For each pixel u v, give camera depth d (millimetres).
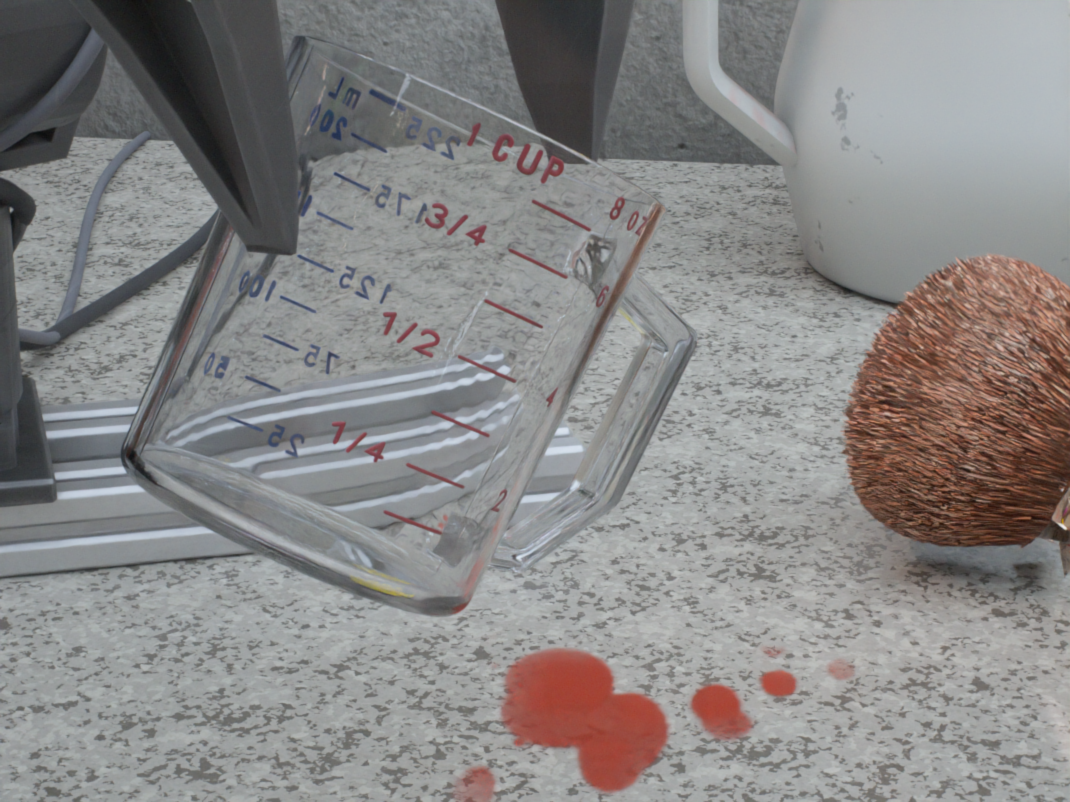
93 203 811
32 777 450
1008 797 448
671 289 743
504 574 540
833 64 710
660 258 774
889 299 727
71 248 775
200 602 524
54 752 459
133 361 673
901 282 720
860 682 492
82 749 461
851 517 574
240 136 353
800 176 734
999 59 681
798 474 599
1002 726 475
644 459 607
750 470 601
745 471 601
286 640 507
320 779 451
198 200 832
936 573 544
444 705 480
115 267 756
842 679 493
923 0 687
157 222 805
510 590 532
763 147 733
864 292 733
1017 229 697
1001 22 680
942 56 686
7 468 526
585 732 469
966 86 684
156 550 540
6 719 472
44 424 570
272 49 348
